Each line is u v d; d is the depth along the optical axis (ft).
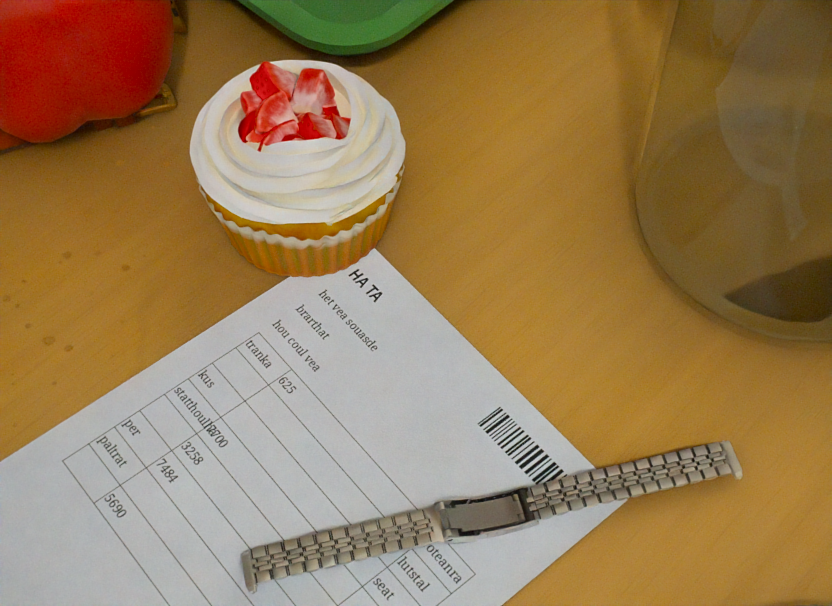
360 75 1.484
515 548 1.134
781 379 1.247
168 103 1.440
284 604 1.100
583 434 1.207
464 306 1.292
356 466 1.180
